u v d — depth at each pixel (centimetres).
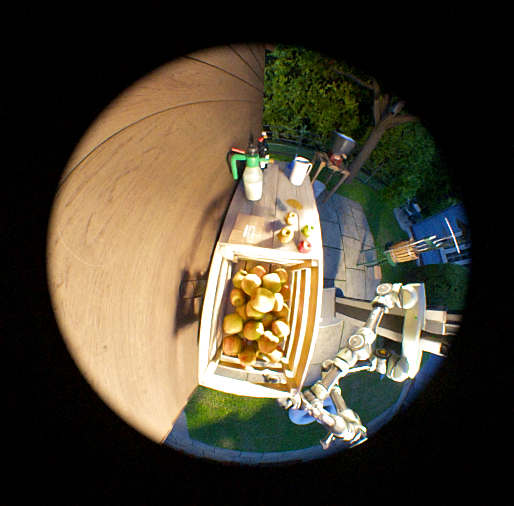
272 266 42.9
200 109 11.7
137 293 12.5
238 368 22.9
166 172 13.9
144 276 14.4
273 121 190.1
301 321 26.4
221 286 30.5
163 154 11.3
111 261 7.4
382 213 167.7
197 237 33.2
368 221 154.7
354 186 191.5
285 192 57.2
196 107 10.4
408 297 18.2
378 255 133.0
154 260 16.9
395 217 177.2
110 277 7.1
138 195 10.1
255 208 52.6
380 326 34.7
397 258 63.9
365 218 157.6
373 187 213.3
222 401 64.9
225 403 63.8
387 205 180.1
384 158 142.0
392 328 26.4
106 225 6.1
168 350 18.1
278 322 28.2
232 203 53.6
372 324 26.2
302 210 53.3
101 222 5.2
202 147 21.4
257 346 28.7
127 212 9.0
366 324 28.6
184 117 9.9
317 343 95.9
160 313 17.8
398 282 116.3
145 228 13.7
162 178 13.6
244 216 50.5
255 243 46.3
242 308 32.2
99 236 5.3
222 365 22.8
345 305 72.4
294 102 113.1
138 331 10.9
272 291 29.7
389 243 78.3
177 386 15.7
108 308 6.1
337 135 56.0
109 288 6.8
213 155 28.0
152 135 7.0
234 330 25.4
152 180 11.7
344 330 98.9
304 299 28.2
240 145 48.4
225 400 66.0
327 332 99.8
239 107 26.3
